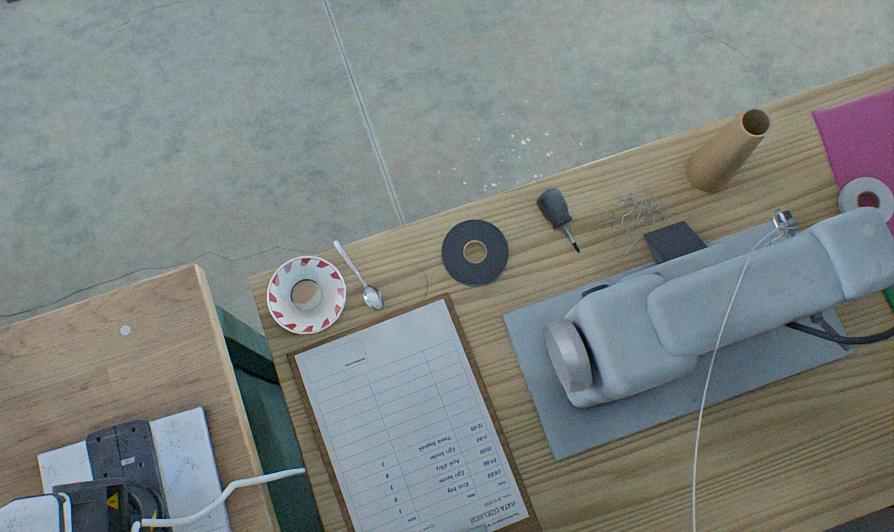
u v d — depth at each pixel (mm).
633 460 1036
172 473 905
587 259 1093
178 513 896
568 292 1077
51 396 936
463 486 1026
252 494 912
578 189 1114
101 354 947
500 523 1016
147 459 899
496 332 1072
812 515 1021
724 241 1092
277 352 1067
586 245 1097
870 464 1034
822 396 1053
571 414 1043
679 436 1042
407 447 1036
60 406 934
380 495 1024
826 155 1124
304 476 1587
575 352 810
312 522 1504
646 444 1040
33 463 920
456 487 1026
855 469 1033
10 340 951
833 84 1147
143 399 935
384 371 1057
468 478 1028
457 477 1028
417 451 1035
